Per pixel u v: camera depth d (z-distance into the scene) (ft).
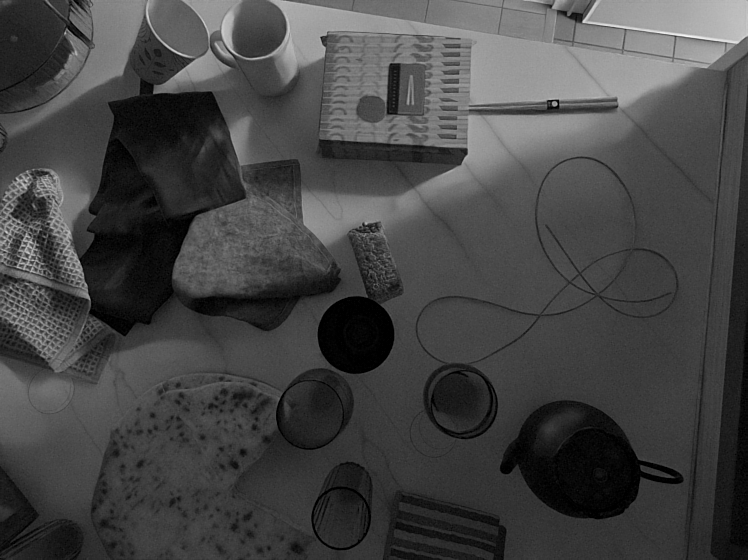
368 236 1.815
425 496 1.753
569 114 1.958
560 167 1.926
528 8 5.323
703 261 1.866
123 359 1.835
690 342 1.823
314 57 2.004
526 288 1.858
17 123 1.976
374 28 2.020
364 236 1.810
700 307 1.841
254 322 1.789
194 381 1.780
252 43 1.909
